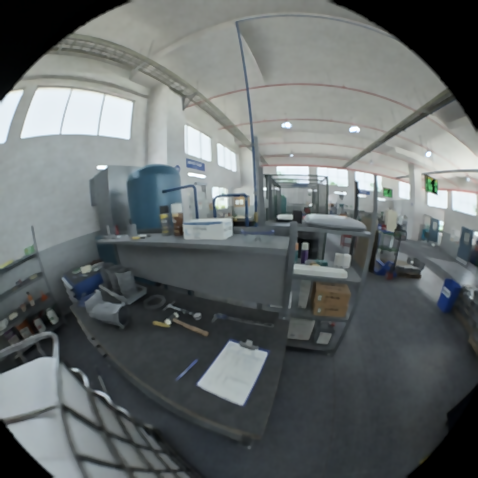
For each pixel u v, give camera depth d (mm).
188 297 1214
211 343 778
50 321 1521
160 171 1646
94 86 1122
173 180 1818
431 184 2738
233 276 1006
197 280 1136
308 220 1131
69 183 1794
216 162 7007
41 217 1394
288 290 871
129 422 467
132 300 1124
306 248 1396
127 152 2864
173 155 3429
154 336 811
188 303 1137
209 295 1880
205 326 906
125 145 2737
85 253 2432
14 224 853
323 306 1260
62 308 1899
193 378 574
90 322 846
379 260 3496
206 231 792
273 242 691
